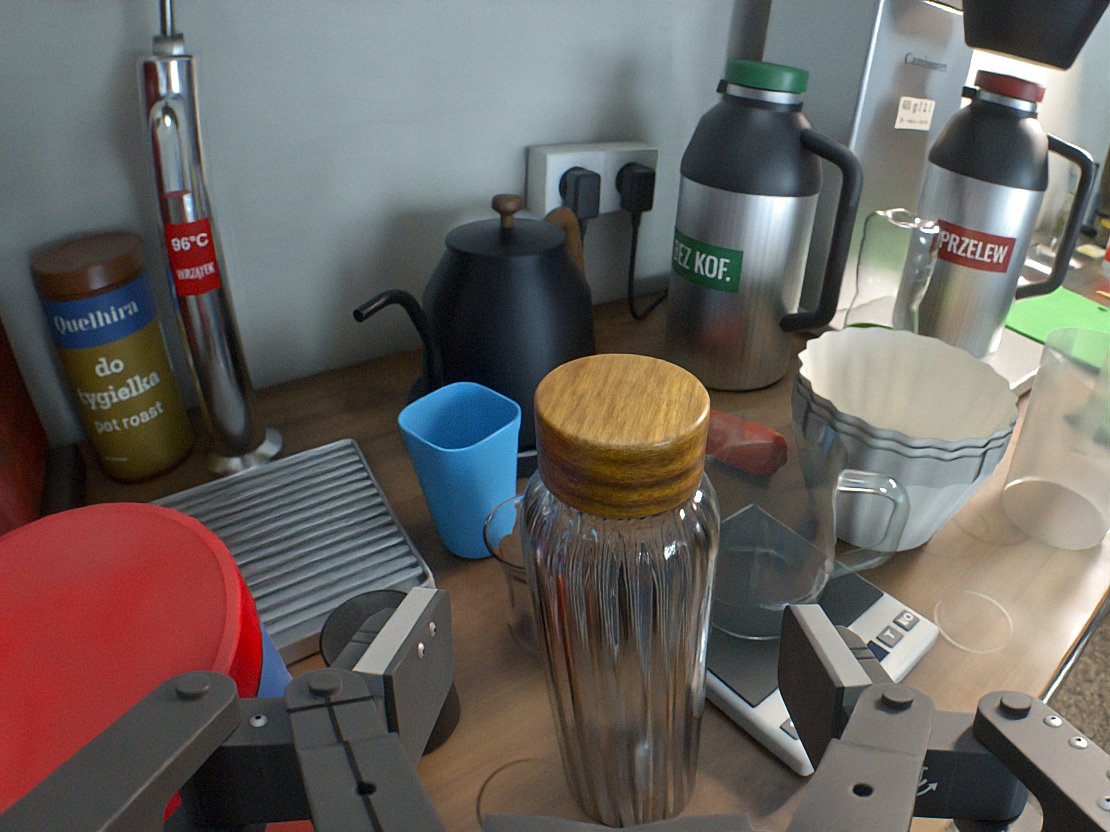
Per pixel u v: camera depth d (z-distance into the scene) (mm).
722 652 334
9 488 199
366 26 423
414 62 469
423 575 345
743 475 516
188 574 141
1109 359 965
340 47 414
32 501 221
